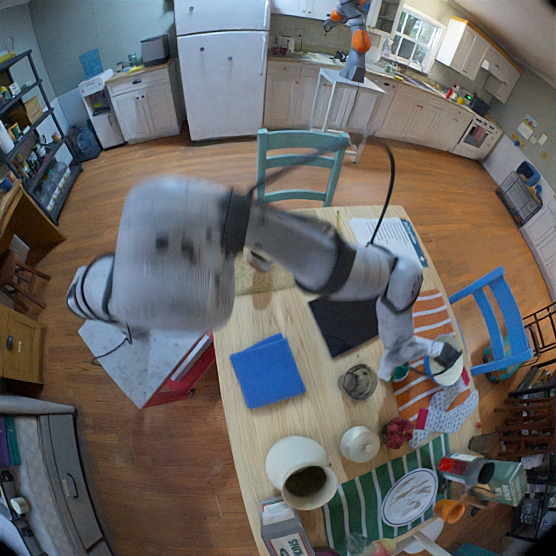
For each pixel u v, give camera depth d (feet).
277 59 5.101
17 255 4.127
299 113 7.106
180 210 0.418
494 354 1.827
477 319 4.687
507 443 2.764
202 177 6.284
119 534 1.702
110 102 5.426
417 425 1.481
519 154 6.743
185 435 3.238
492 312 1.965
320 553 0.853
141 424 3.207
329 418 1.563
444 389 1.655
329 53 6.271
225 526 2.323
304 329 1.924
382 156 7.753
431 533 1.243
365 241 2.426
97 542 1.198
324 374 1.744
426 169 7.842
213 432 3.331
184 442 3.167
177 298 0.384
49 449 1.781
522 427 2.266
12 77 2.160
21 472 0.981
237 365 1.684
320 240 0.681
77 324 3.939
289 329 1.916
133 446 2.949
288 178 6.477
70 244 4.898
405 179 7.183
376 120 7.553
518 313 1.593
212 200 0.476
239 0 3.018
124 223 0.420
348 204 6.163
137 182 6.109
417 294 1.033
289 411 1.584
